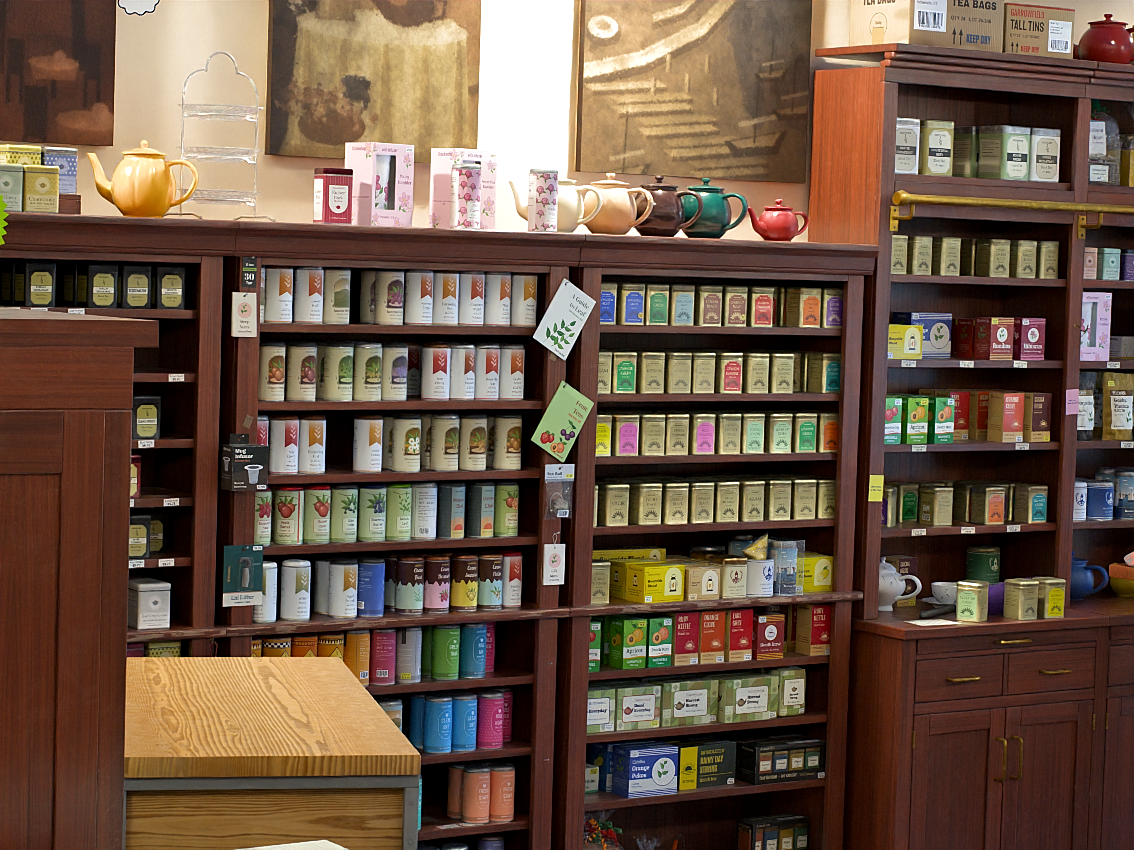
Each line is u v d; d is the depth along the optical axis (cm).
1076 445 760.2
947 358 743.1
